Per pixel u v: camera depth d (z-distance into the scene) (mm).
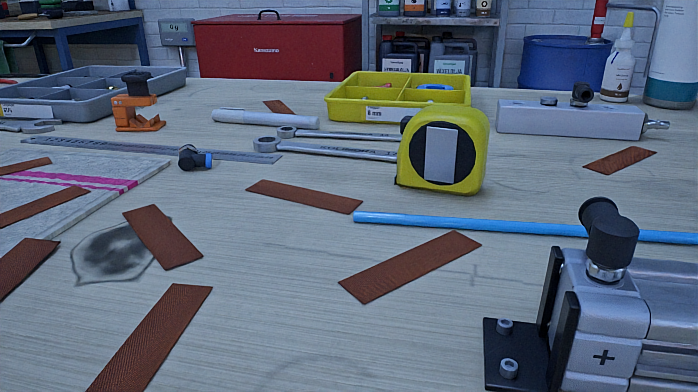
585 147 480
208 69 2277
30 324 239
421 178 378
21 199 370
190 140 516
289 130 516
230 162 452
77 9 2619
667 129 496
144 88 542
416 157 369
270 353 221
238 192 388
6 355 219
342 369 211
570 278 190
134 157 456
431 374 208
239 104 661
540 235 318
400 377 206
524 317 241
